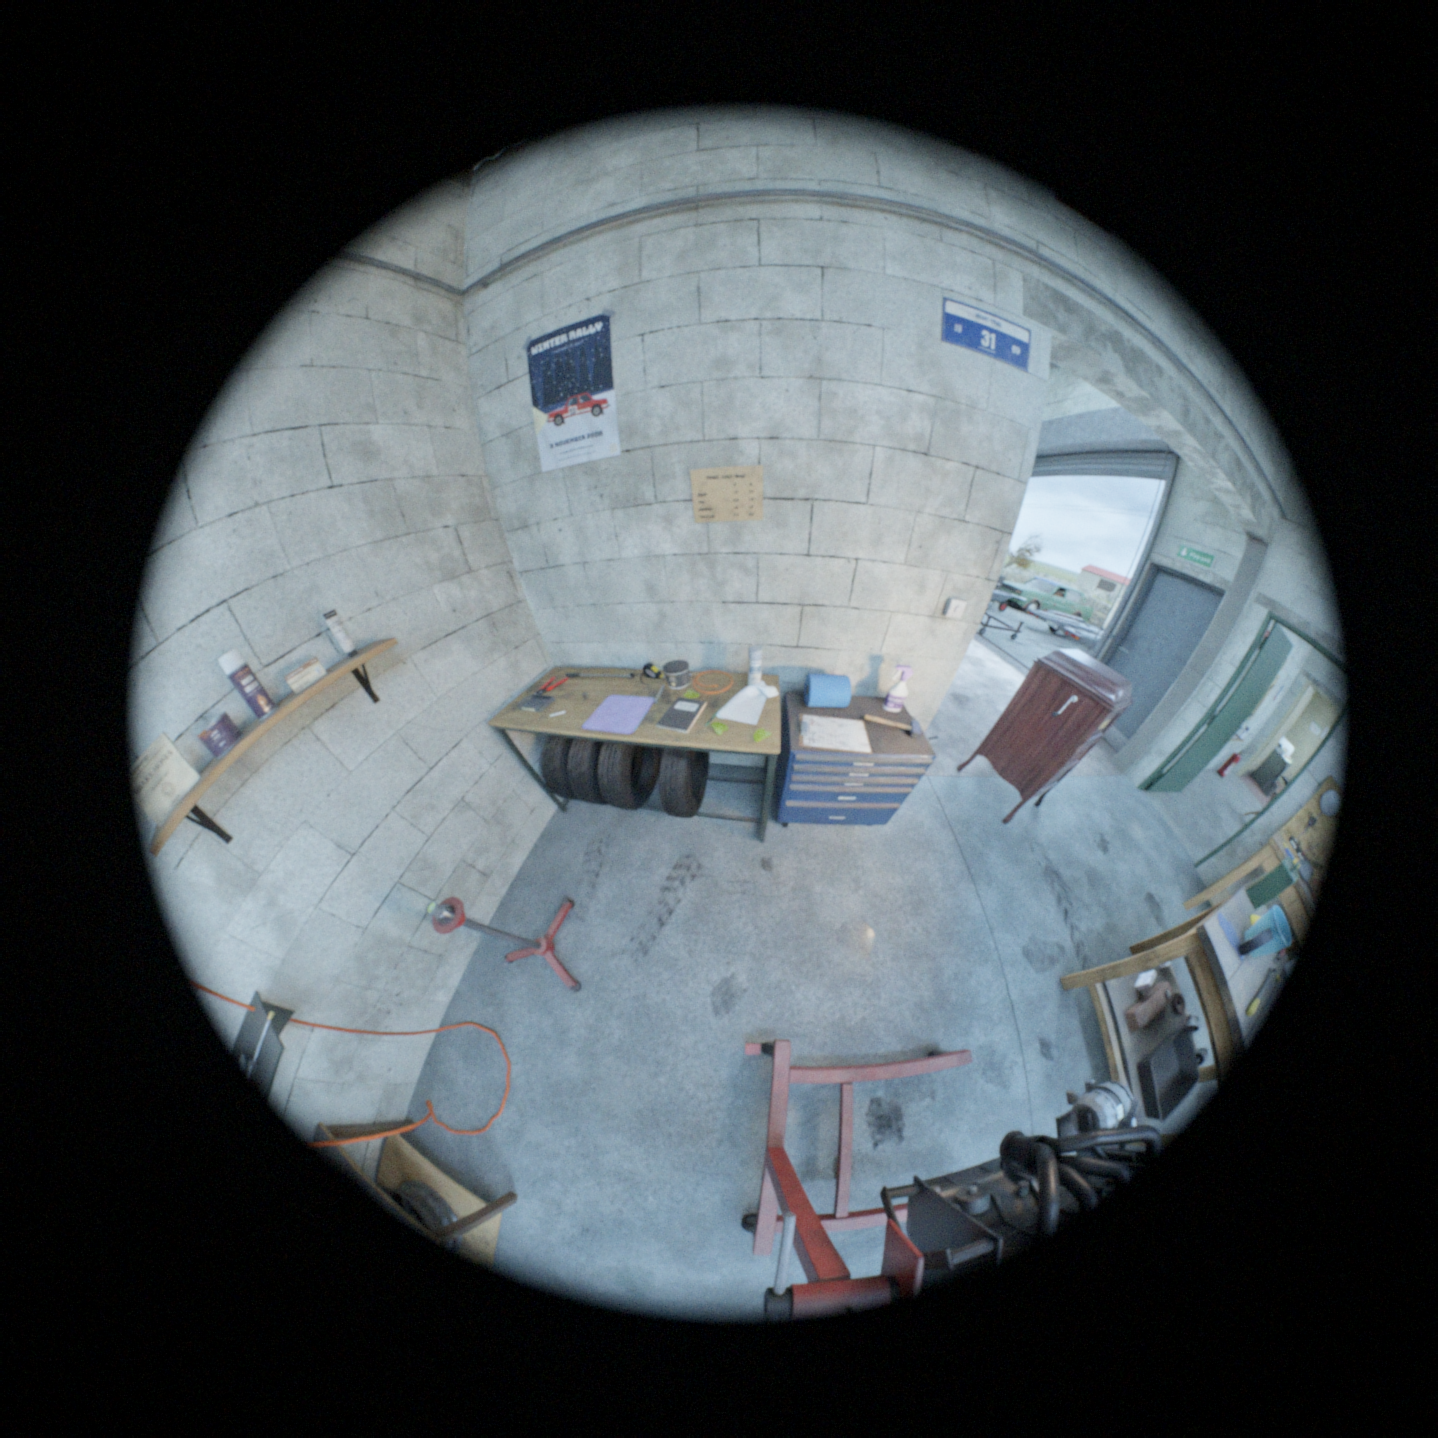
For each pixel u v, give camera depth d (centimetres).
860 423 70.6
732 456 83.7
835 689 120.0
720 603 122.8
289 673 28.4
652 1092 57.9
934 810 160.6
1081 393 119.1
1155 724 128.8
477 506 86.7
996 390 50.2
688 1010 84.5
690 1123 49.6
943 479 76.8
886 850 141.7
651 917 115.7
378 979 41.5
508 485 90.3
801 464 83.1
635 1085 59.2
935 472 75.9
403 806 69.8
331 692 44.9
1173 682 120.2
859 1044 70.9
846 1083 53.4
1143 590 140.1
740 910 119.8
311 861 33.2
